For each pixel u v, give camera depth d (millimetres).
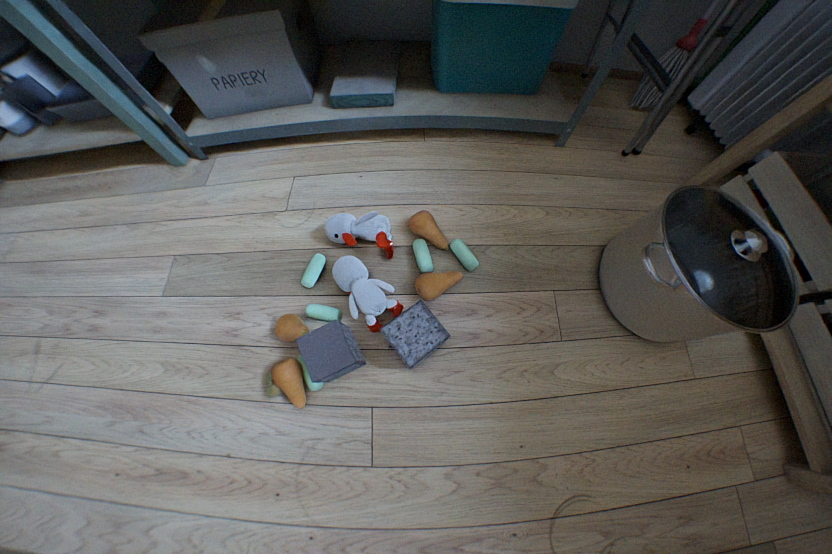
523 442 522
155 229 709
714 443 505
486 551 446
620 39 494
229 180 771
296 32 616
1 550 405
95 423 511
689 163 821
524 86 739
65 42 433
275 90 691
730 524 444
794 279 399
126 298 628
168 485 474
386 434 530
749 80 647
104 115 693
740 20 749
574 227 710
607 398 550
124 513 448
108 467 479
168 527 445
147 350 579
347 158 792
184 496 468
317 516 468
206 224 712
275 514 466
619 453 507
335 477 497
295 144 819
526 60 659
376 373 576
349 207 726
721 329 401
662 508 463
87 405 525
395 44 796
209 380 559
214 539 442
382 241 585
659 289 453
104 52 461
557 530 457
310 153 803
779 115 484
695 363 574
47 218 730
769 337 527
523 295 639
